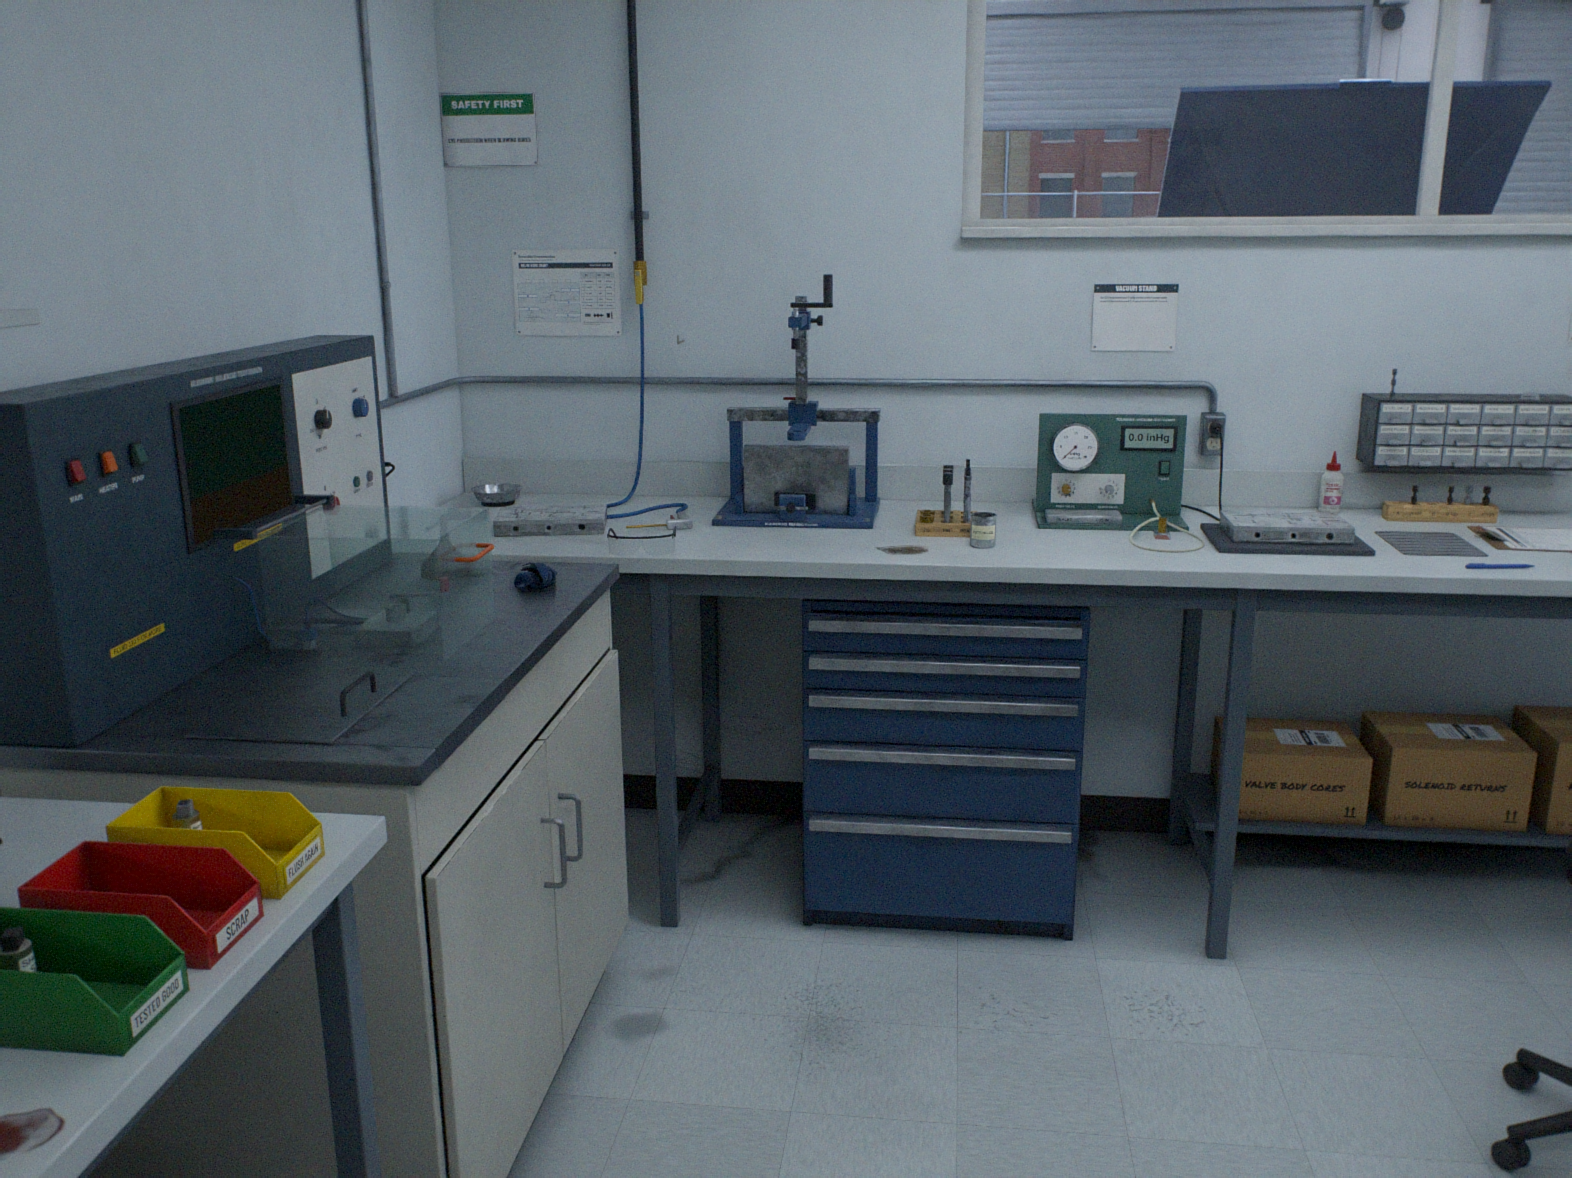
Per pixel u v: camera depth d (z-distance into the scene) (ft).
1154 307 10.713
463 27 10.843
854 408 10.897
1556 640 10.993
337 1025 5.403
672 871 10.183
